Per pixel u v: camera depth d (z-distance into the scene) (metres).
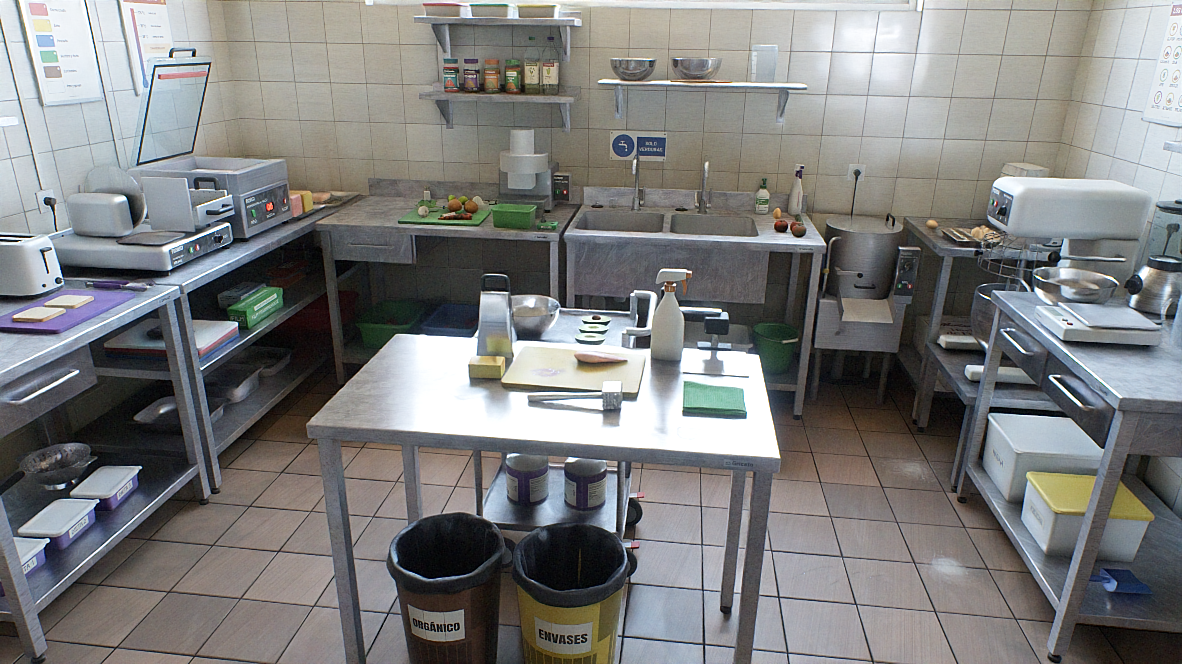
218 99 4.115
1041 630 2.470
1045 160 3.892
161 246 2.844
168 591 2.581
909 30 3.753
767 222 3.870
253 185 3.355
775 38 3.838
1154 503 2.823
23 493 2.770
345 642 2.068
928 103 3.861
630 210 4.093
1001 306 2.776
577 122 4.100
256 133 4.331
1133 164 3.215
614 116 4.059
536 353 2.185
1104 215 2.921
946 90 3.830
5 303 2.557
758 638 2.417
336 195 4.334
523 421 1.830
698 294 3.630
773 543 2.875
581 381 2.012
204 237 3.054
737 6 3.896
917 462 3.446
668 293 2.127
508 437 1.756
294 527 2.924
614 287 3.663
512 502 2.730
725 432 1.794
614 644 2.164
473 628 2.115
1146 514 2.436
